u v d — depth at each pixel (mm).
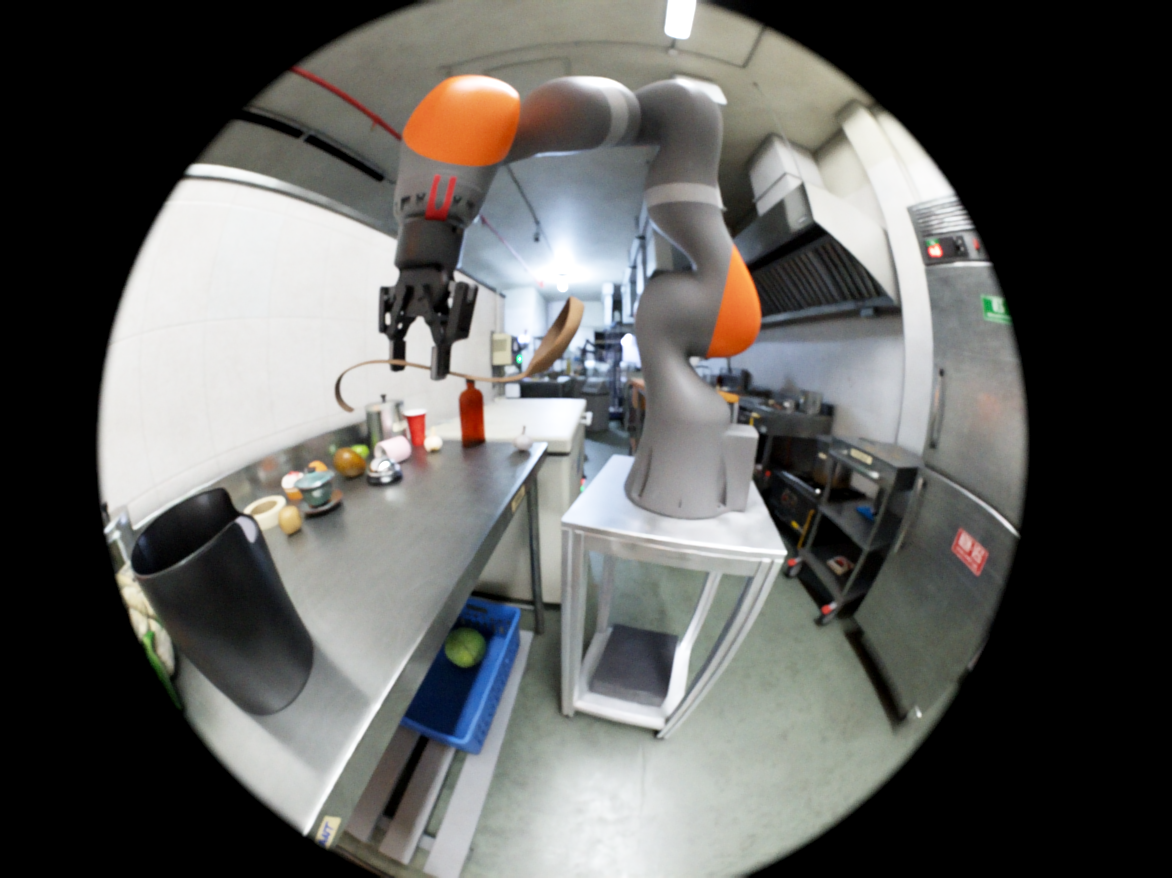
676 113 207
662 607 1236
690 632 821
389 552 354
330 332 641
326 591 252
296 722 80
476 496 548
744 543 380
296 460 543
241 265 263
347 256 620
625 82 844
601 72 757
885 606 516
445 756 454
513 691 741
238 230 201
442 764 423
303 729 78
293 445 533
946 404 324
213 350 260
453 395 1506
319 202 408
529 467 707
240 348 341
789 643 838
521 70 729
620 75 769
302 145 668
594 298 9263
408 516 458
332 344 659
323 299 580
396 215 197
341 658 172
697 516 461
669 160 280
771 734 457
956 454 277
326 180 1376
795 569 1227
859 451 840
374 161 1448
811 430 1800
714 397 461
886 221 520
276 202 269
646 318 464
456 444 903
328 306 608
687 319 417
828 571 995
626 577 1477
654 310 446
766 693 643
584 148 248
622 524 462
